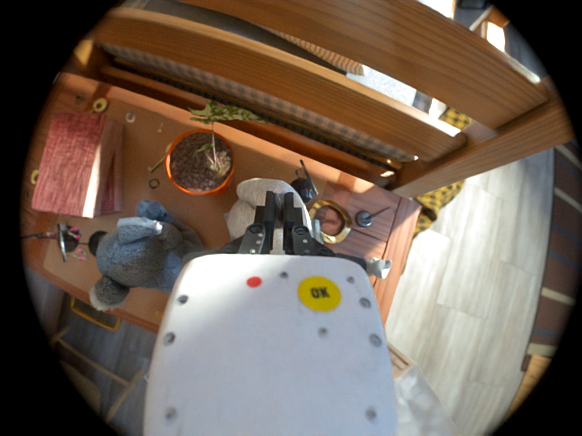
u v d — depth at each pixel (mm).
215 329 94
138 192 503
